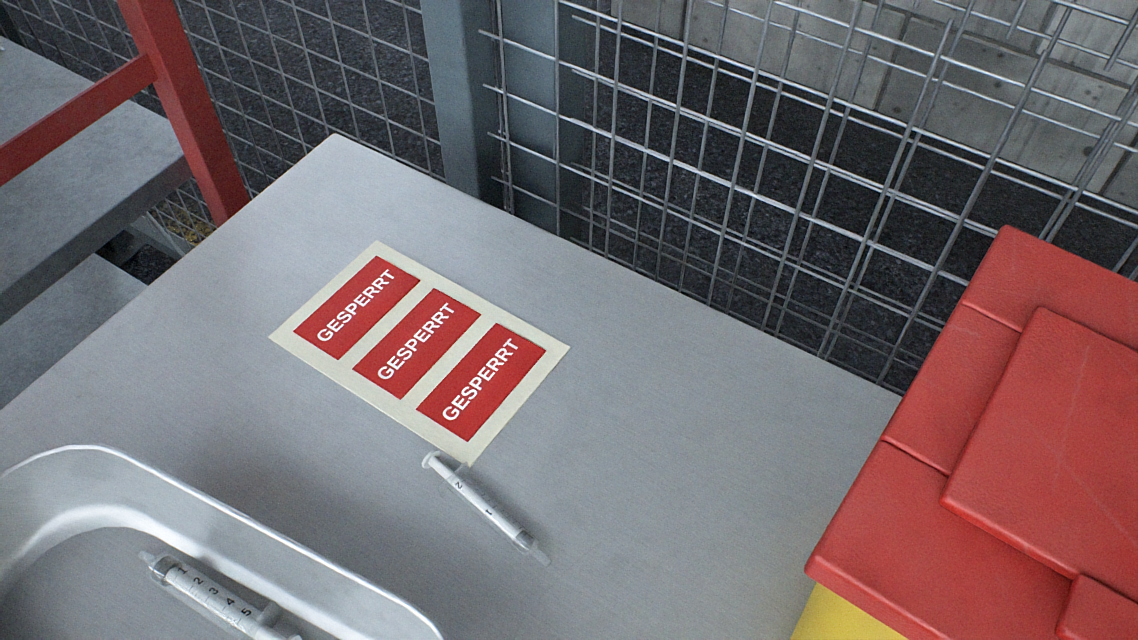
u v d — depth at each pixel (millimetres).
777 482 416
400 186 541
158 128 944
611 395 447
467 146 729
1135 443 226
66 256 845
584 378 453
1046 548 208
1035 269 272
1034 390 237
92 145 926
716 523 403
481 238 514
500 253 507
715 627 373
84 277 1442
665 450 427
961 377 246
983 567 211
